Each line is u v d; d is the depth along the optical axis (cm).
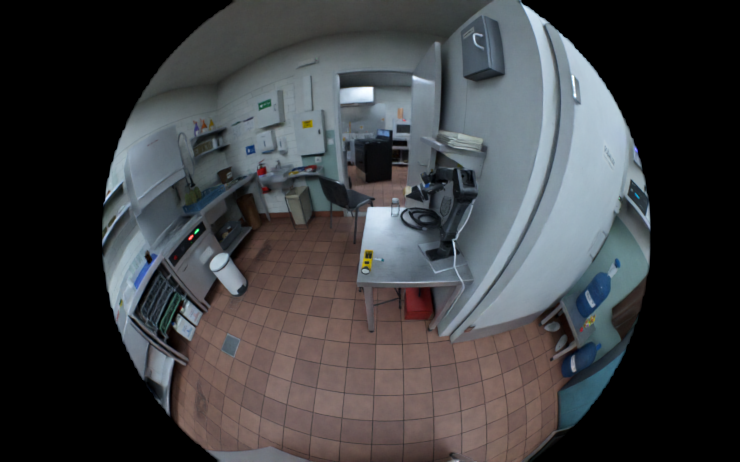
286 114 162.5
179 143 86.5
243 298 136.2
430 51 67.7
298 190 229.1
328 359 101.7
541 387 50.1
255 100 141.5
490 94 44.9
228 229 189.1
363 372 95.0
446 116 98.7
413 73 132.7
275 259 184.6
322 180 173.4
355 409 71.7
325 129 179.8
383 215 118.7
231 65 78.5
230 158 191.0
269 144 176.4
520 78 24.3
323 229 233.4
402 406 73.2
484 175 65.3
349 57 120.2
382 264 82.2
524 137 35.2
